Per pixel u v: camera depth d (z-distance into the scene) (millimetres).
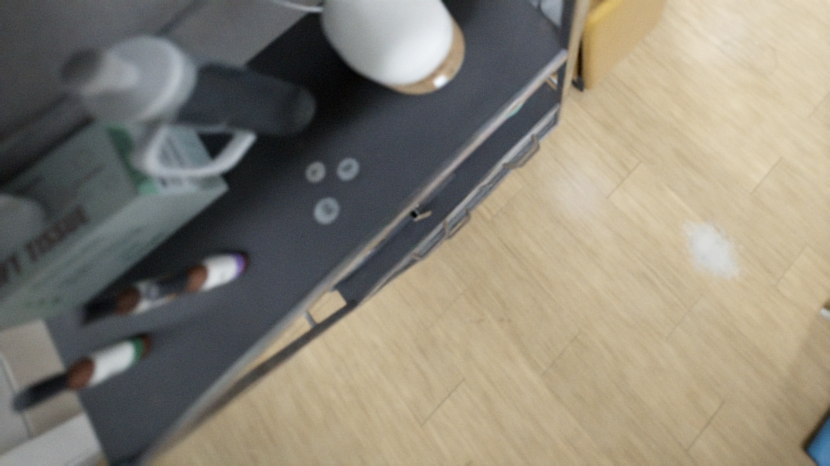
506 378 886
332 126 326
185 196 282
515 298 935
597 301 923
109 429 269
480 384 886
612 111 1060
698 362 873
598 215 981
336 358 919
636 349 888
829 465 763
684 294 916
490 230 986
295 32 356
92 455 820
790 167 988
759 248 936
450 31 291
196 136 330
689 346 884
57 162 257
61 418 879
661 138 1030
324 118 329
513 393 877
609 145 1033
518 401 871
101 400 274
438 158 312
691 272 929
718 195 978
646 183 998
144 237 284
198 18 298
